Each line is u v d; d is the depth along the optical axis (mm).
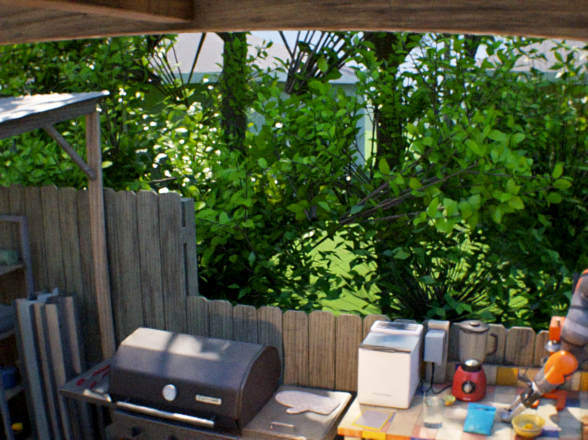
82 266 3933
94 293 3938
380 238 5404
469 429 2710
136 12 671
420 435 2716
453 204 4646
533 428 2652
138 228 3740
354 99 5743
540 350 3097
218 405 2828
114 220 3788
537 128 5478
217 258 5768
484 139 4950
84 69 5558
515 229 5194
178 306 3742
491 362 3190
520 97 5783
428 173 5242
